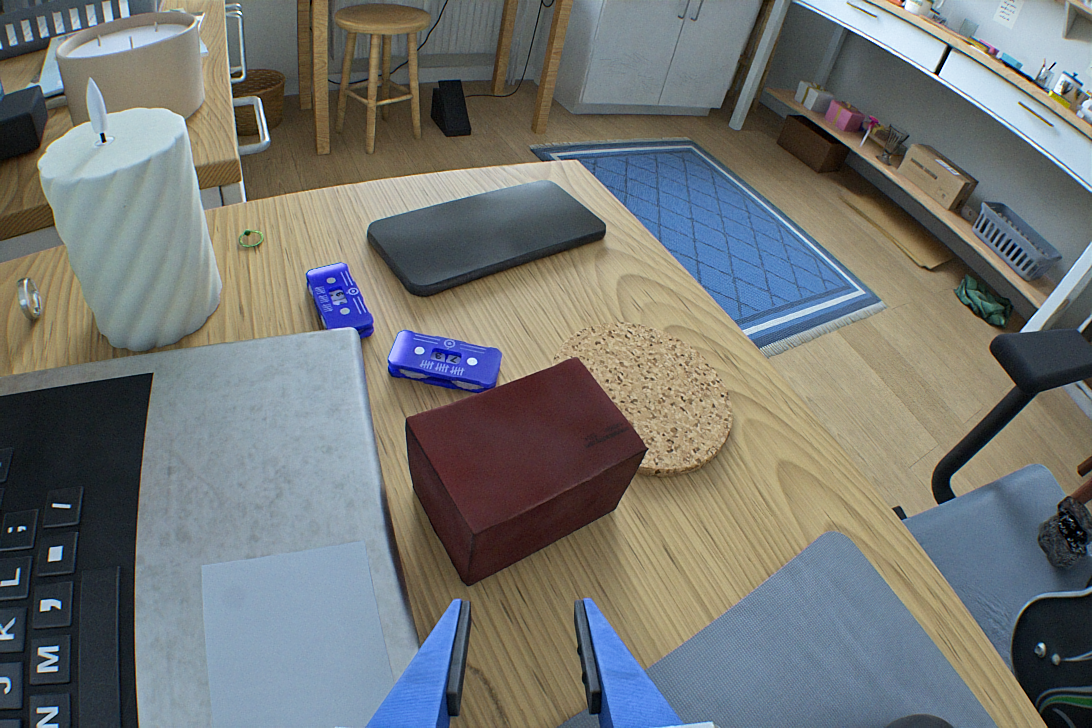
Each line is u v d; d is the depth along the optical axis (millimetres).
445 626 108
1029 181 1938
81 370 213
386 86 1861
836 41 2487
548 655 199
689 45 2243
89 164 183
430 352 275
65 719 125
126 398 210
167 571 170
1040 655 372
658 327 336
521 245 348
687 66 2330
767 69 2735
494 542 189
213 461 203
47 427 190
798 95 2521
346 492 209
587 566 227
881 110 2489
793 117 2538
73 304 255
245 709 148
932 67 1691
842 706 197
